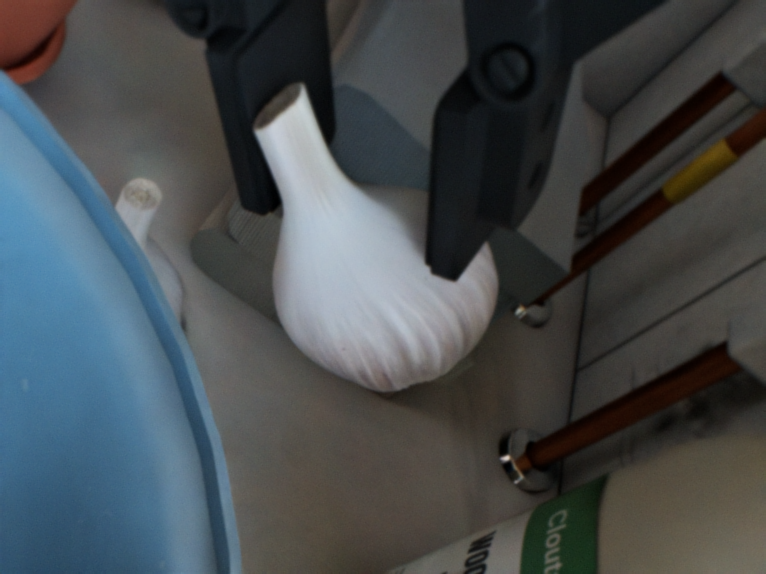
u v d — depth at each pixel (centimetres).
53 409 17.6
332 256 15.3
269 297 31.4
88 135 31.4
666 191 34.3
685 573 15.5
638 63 53.2
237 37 13.4
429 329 15.4
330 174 14.7
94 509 16.8
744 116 40.3
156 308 15.2
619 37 52.3
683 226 39.9
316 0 14.2
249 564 27.5
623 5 9.4
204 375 29.7
